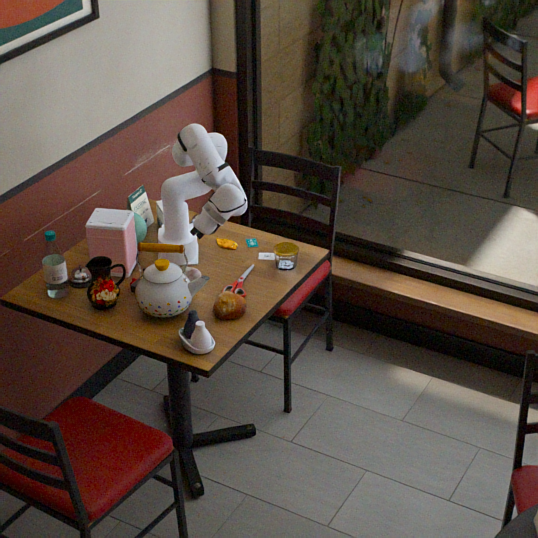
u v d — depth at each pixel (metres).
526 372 2.928
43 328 3.633
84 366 3.923
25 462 3.053
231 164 4.337
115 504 2.994
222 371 4.174
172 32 3.828
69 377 3.856
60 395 3.837
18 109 3.215
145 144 3.871
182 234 3.384
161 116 3.914
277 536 3.445
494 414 3.965
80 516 2.868
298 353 3.932
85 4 3.339
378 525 3.489
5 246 3.337
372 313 4.352
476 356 4.201
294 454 3.773
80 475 3.003
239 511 3.538
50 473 3.014
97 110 3.562
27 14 3.120
